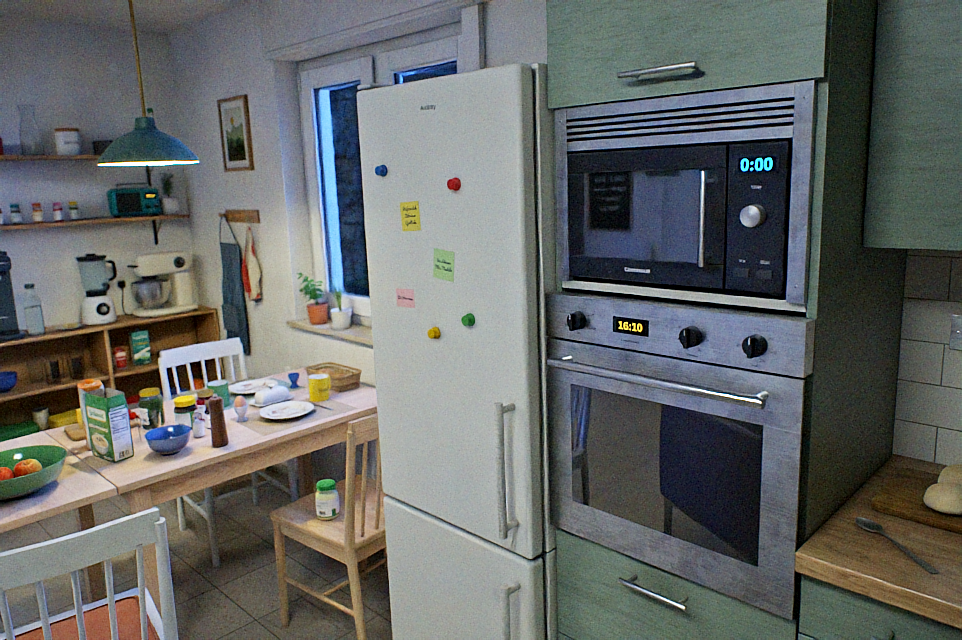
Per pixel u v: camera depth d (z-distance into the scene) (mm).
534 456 1716
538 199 1636
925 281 1648
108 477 2192
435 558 2021
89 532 1573
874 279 1511
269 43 3350
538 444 1722
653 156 1444
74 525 3516
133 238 4153
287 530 2540
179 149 2396
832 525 1420
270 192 3645
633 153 1475
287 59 3433
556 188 1635
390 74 3014
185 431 2427
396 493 2105
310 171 3543
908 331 1689
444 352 1853
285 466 3988
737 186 1333
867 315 1502
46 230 3832
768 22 1248
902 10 1313
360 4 2844
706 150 1364
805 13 1204
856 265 1418
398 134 1845
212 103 3927
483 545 1868
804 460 1347
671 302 1541
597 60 1502
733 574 1442
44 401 3904
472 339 1771
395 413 2046
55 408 3947
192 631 2644
